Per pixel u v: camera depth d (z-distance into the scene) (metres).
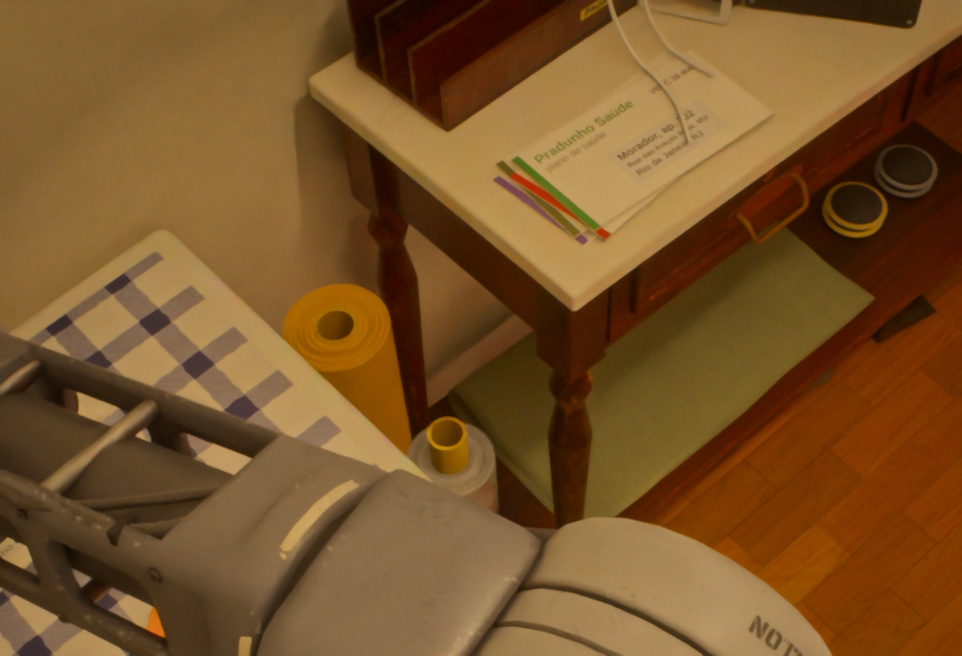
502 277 1.346
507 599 0.446
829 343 1.915
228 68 1.238
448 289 1.782
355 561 0.447
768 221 1.402
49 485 0.501
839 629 1.924
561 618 0.425
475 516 0.456
